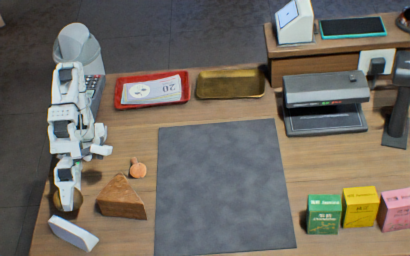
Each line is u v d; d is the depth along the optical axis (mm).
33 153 2572
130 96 1411
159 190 1199
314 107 1314
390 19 1343
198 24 3176
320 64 1344
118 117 1381
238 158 1241
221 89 1412
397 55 1155
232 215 1133
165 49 3039
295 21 1260
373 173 1177
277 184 1178
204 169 1228
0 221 2309
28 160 2543
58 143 1077
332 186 1164
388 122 1272
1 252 2198
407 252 1038
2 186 2446
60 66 1157
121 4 3409
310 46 1299
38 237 1146
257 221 1117
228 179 1201
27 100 2847
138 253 1095
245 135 1289
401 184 1150
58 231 1114
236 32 3085
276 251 1067
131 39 3137
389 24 1329
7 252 2195
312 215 1036
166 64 2944
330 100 1222
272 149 1250
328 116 1288
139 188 1212
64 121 1076
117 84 1445
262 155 1240
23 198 2385
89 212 1179
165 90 1419
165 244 1100
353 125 1260
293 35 1289
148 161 1266
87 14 3367
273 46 1313
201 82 1435
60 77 1134
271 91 1392
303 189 1166
